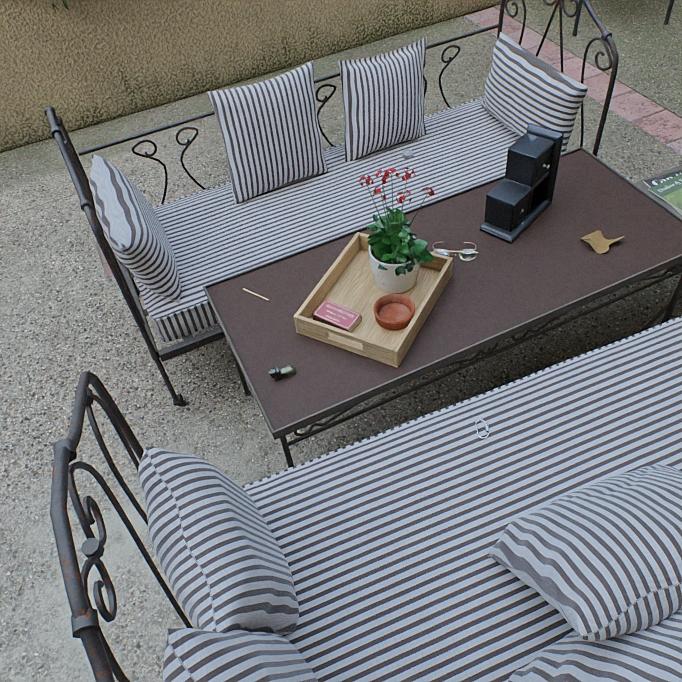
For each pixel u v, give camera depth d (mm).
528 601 1255
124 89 3394
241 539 1039
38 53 3109
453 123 2436
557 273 1741
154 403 2182
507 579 1286
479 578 1290
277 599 1103
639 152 2893
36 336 2438
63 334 2433
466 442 1497
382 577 1304
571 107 2092
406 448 1497
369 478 1454
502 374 2143
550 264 1766
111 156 3232
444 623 1237
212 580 962
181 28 3318
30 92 3208
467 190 2005
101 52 3228
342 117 3297
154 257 1802
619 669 891
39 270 2692
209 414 2133
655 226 1833
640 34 3622
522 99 2205
